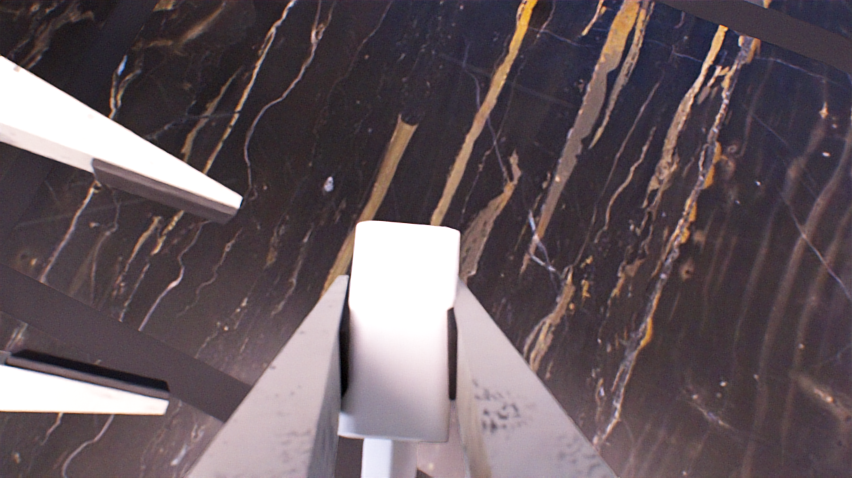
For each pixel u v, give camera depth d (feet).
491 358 0.422
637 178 1.720
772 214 1.691
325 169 1.734
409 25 1.844
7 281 1.663
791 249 1.666
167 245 1.684
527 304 1.636
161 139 1.761
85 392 0.422
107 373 0.453
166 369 1.602
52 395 0.414
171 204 0.508
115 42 1.836
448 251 0.518
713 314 1.625
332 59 1.819
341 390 0.489
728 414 1.563
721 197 1.704
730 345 1.605
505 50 1.821
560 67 1.806
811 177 1.716
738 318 1.622
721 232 1.680
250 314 1.636
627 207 1.699
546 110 1.773
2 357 0.438
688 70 1.800
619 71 1.801
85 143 0.435
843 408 1.565
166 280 1.660
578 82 1.794
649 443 1.548
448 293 0.511
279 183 1.725
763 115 1.763
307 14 1.856
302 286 1.653
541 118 1.767
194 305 1.643
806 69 1.797
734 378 1.585
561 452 0.327
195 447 1.555
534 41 1.828
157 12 1.862
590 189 1.713
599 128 1.758
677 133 1.752
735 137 1.747
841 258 1.659
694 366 1.593
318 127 1.766
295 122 1.770
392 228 0.517
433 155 1.742
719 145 1.742
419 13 1.854
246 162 1.741
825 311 1.625
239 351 1.612
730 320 1.621
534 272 1.657
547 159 1.736
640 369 1.592
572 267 1.659
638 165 1.729
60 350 1.617
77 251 1.682
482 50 1.822
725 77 1.793
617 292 1.642
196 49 1.830
